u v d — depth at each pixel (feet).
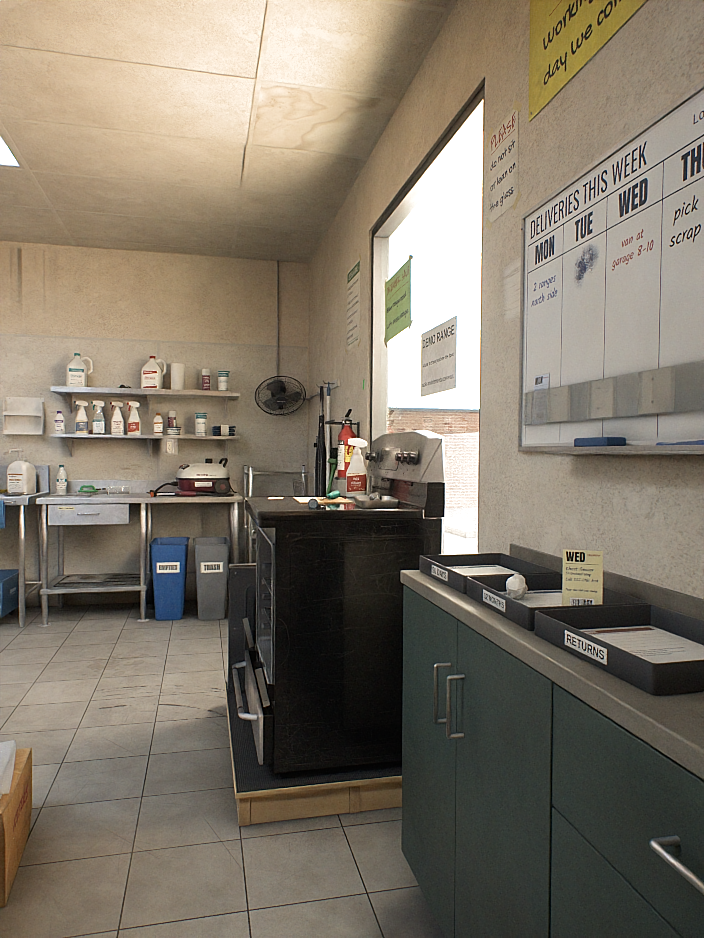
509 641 3.908
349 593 7.351
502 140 6.519
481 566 6.034
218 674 11.862
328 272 15.480
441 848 5.074
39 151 11.641
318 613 7.280
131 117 10.427
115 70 9.158
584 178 5.060
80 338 17.010
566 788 3.344
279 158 11.818
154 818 7.207
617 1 4.710
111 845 6.715
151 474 17.497
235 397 17.406
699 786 2.455
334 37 8.388
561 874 3.393
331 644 7.322
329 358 15.354
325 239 15.857
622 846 2.903
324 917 5.695
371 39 8.424
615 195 4.680
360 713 7.418
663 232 4.194
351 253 13.099
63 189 13.307
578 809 3.238
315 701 7.301
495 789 4.141
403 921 5.654
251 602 9.691
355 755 7.419
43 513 15.033
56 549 17.036
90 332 17.080
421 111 8.933
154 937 5.455
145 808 7.408
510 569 5.991
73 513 15.104
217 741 9.120
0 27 8.270
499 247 6.586
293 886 6.095
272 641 7.341
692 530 3.998
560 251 5.391
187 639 14.064
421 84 8.936
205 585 15.596
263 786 7.137
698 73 3.964
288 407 18.242
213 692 10.973
